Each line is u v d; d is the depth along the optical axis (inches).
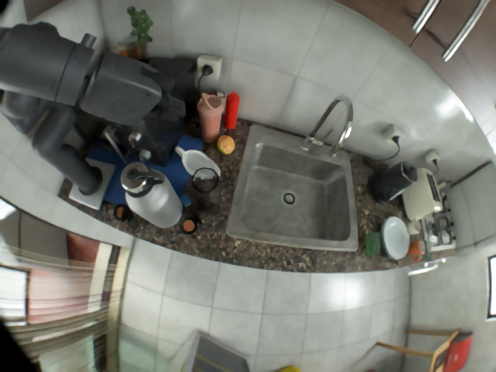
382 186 28.58
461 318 23.16
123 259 38.25
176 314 36.20
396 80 20.08
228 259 19.55
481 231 24.29
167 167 23.20
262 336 38.78
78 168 13.61
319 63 20.96
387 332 43.55
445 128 24.10
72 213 18.38
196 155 24.15
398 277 58.57
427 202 25.70
